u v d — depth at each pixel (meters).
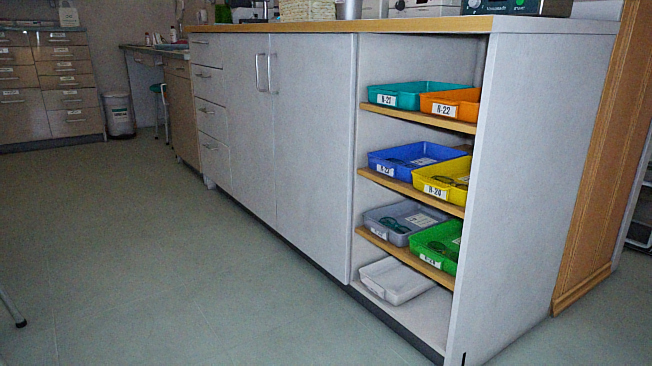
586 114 1.043
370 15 1.278
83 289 1.432
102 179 2.505
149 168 2.715
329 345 1.183
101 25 3.459
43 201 2.173
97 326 1.252
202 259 1.627
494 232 0.937
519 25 0.754
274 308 1.340
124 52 3.618
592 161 1.160
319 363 1.118
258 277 1.510
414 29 0.846
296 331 1.237
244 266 1.580
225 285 1.460
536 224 1.058
